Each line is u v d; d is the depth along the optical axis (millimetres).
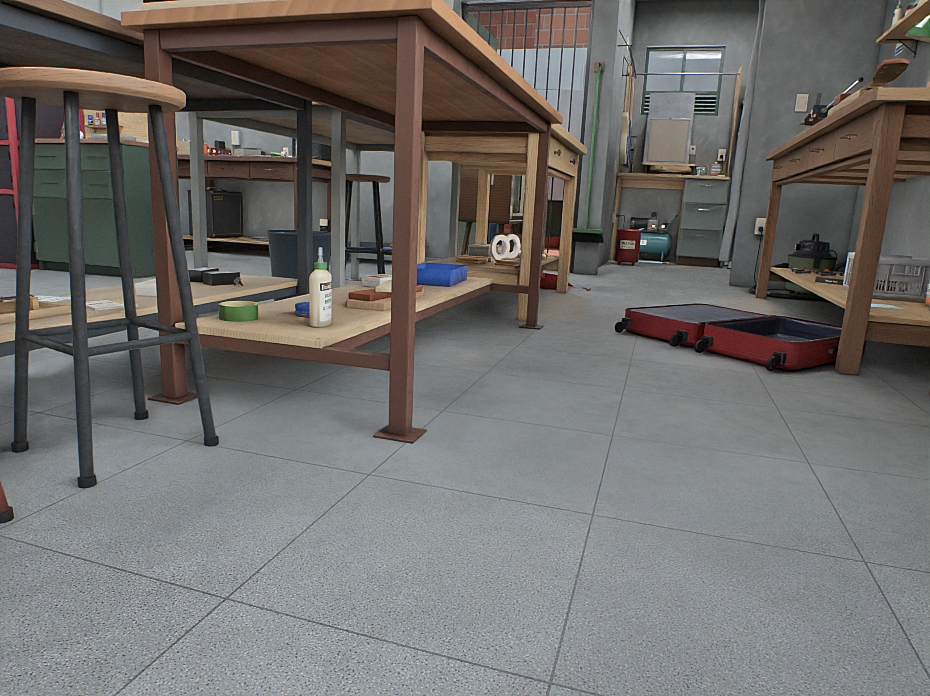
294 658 670
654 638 730
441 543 918
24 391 1138
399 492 1074
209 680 632
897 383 1988
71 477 1064
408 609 763
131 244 3535
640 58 6677
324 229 5452
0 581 770
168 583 788
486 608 772
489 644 708
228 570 823
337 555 873
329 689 630
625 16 5625
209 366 1803
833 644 730
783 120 4388
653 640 726
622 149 5180
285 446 1249
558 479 1157
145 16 1276
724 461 1278
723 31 6395
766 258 3971
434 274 2334
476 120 2514
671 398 1706
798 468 1258
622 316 3040
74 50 1536
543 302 3375
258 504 1006
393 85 1847
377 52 1447
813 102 4311
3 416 1329
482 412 1516
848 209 4375
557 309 3158
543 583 830
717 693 647
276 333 1390
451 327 2557
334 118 2288
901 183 3511
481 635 722
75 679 621
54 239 3647
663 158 6602
